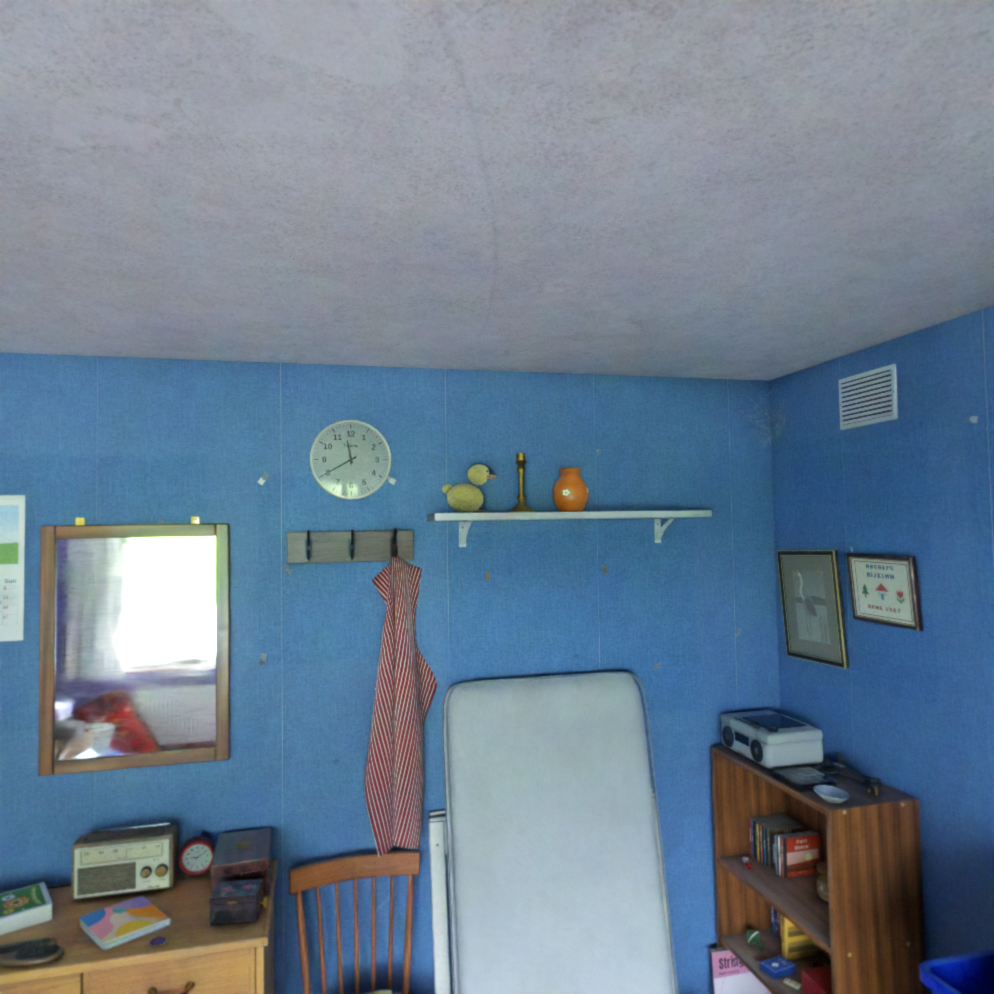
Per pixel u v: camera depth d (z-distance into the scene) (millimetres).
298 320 1870
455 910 2171
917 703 2081
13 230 1293
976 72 885
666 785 2581
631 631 2575
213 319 1849
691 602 2635
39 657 2112
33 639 2129
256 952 1812
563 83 893
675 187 1172
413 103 929
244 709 2258
